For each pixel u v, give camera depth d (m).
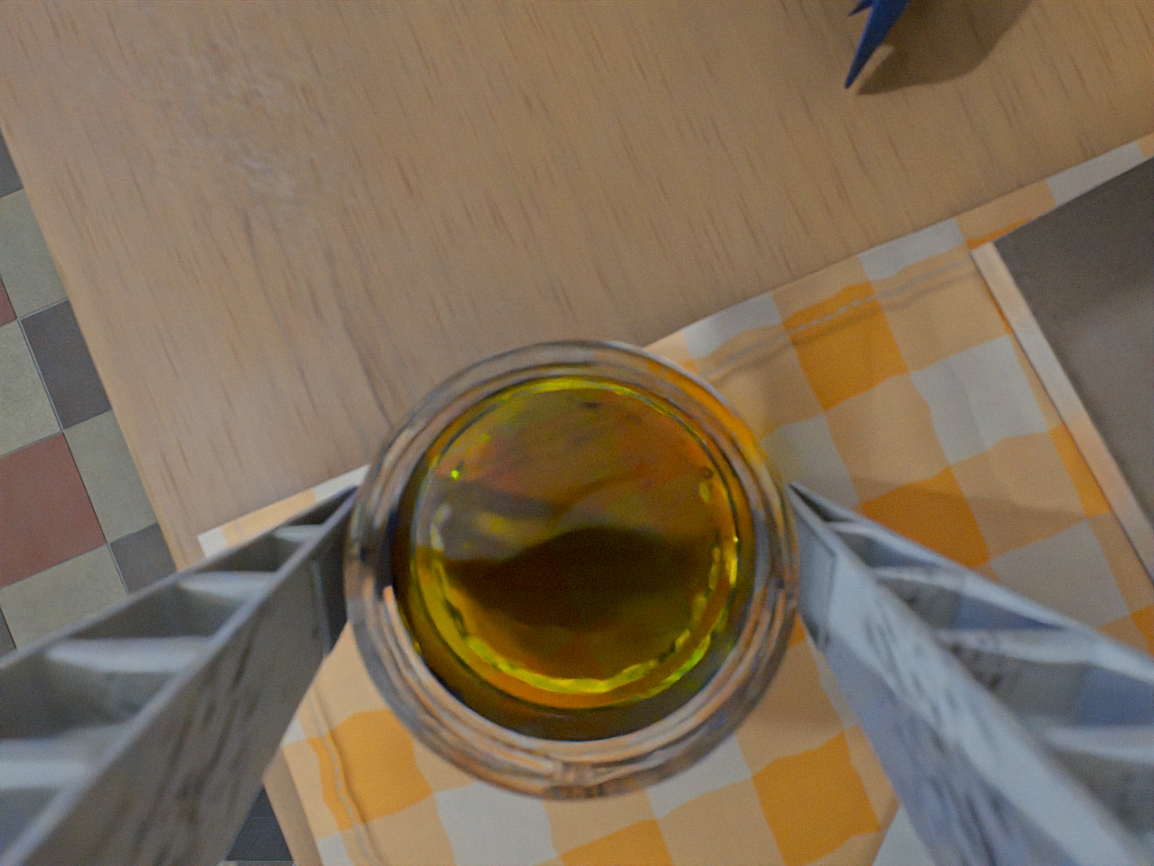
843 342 0.120
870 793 0.118
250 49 0.123
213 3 0.123
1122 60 0.121
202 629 0.075
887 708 0.069
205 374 0.122
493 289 0.121
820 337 0.119
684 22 0.122
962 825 0.055
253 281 0.122
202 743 0.057
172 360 0.122
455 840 0.117
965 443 0.119
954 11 0.122
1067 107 0.121
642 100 0.122
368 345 0.121
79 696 0.062
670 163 0.122
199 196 0.122
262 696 0.068
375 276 0.122
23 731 0.059
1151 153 0.120
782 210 0.121
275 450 0.121
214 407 0.121
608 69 0.122
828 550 0.083
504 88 0.122
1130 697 0.060
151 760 0.050
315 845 0.119
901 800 0.066
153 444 0.121
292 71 0.123
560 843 0.117
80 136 0.123
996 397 0.119
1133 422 0.111
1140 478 0.111
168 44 0.123
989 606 0.072
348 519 0.093
